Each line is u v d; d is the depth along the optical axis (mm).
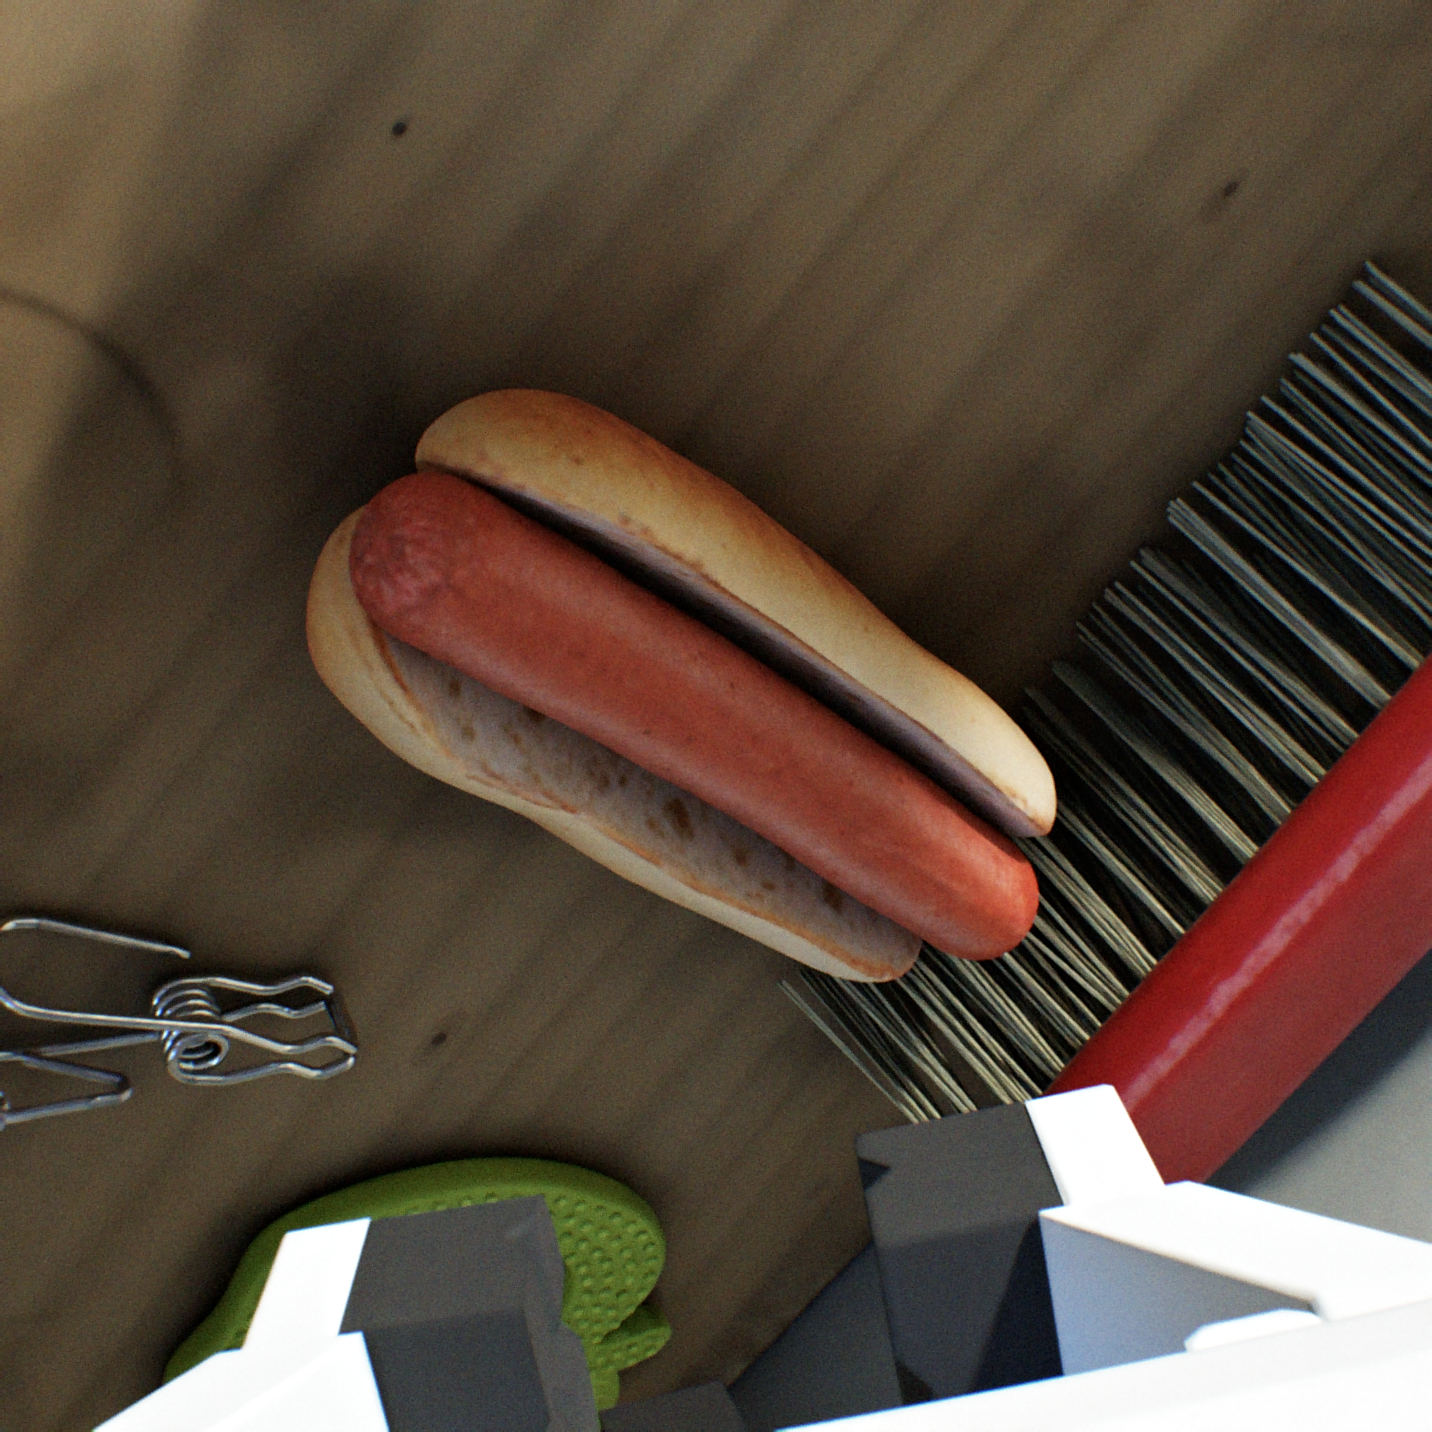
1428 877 320
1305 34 296
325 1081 348
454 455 252
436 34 248
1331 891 316
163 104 241
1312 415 332
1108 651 347
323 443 277
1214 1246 102
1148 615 343
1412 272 332
